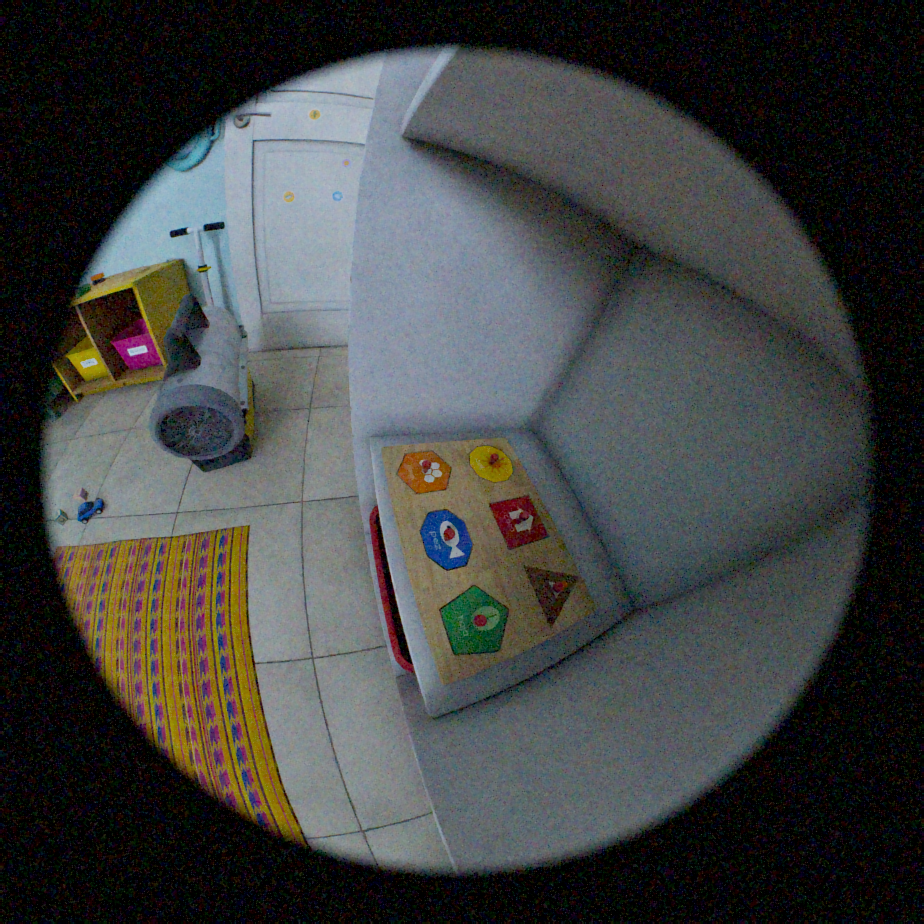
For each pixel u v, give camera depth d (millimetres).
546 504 324
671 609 175
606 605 247
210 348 451
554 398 374
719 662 66
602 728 71
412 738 118
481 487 300
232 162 350
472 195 140
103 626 210
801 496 100
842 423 67
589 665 156
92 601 221
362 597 517
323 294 917
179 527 449
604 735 65
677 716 52
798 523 101
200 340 438
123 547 341
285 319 924
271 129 321
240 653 347
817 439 87
